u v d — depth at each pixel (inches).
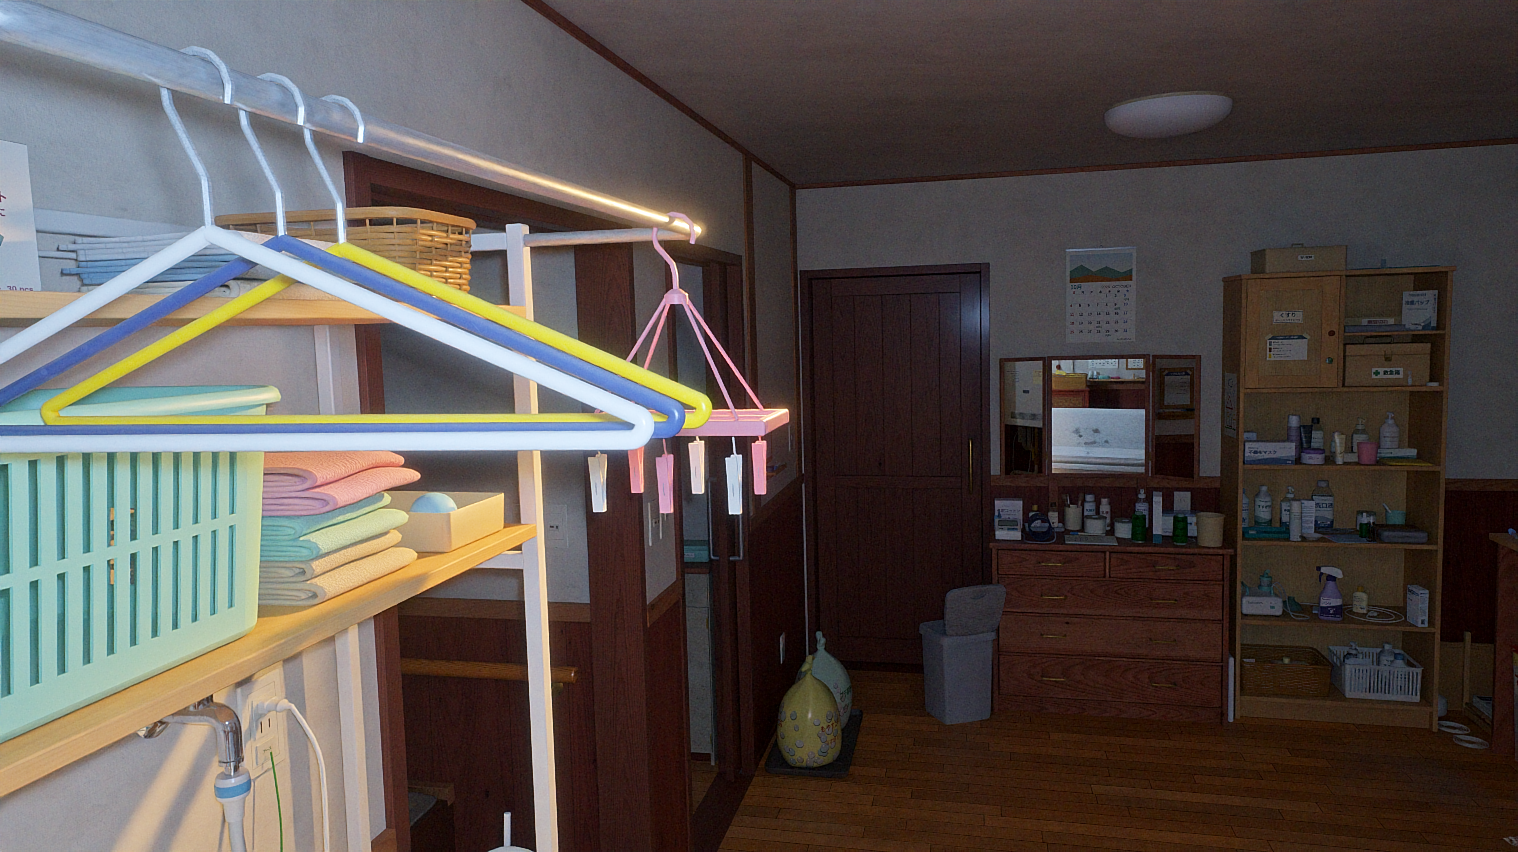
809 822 134.49
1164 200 172.38
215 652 29.78
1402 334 165.46
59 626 32.66
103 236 37.43
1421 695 162.84
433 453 107.16
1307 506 164.73
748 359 149.13
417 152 22.50
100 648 25.74
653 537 104.93
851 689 164.61
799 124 130.34
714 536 146.84
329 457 36.80
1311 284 156.66
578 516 104.11
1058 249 177.00
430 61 63.66
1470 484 165.73
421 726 110.43
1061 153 159.82
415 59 61.99
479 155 25.11
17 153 30.99
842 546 195.30
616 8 81.39
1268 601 164.57
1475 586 167.41
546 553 105.35
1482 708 160.77
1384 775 144.52
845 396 192.26
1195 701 162.97
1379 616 164.06
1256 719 164.92
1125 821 132.81
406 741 111.04
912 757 153.52
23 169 31.18
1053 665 167.48
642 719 101.52
